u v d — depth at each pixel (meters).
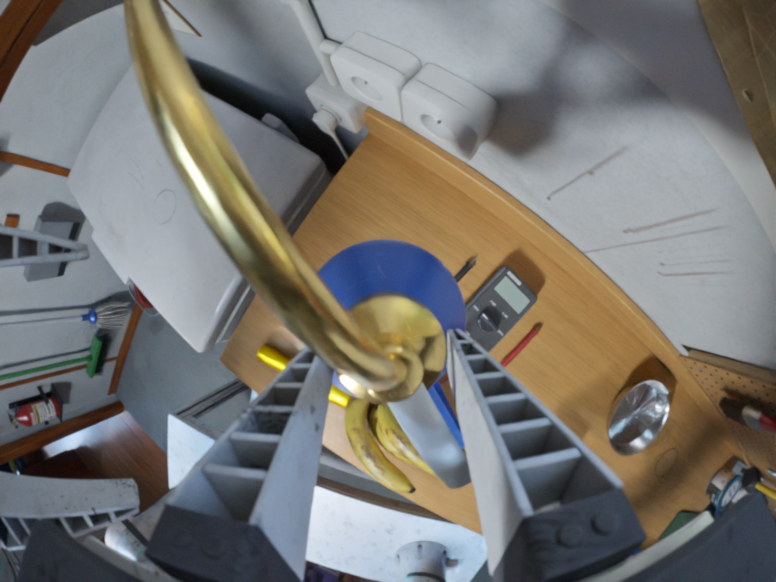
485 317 0.465
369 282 0.130
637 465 0.482
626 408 0.474
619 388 0.487
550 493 0.054
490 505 0.057
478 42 0.190
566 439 0.055
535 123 0.243
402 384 0.093
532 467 0.050
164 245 0.627
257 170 0.601
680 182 0.161
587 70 0.147
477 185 0.436
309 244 0.532
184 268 0.622
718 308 0.222
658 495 0.474
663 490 0.472
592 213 0.307
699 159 0.128
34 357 0.827
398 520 0.705
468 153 0.301
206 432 0.769
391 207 0.519
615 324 0.486
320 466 1.479
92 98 0.616
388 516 0.707
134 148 0.636
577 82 0.164
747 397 0.225
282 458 0.056
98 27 0.436
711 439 0.456
